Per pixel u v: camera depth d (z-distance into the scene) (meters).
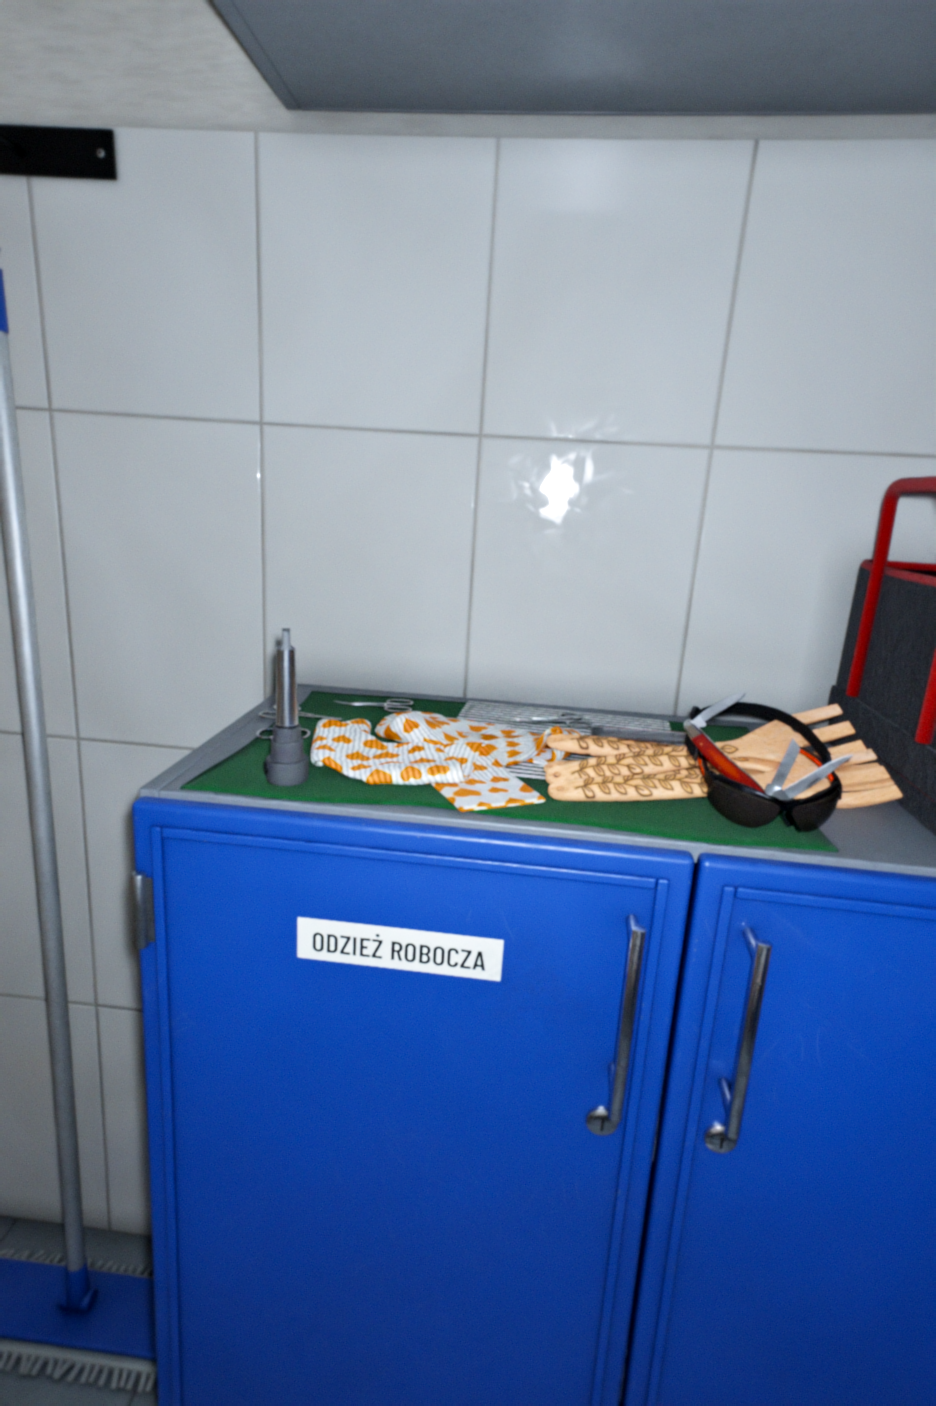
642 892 0.564
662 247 0.791
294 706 0.621
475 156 0.790
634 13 0.615
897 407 0.805
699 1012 0.583
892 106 0.735
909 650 0.672
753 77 0.695
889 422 0.809
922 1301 0.626
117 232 0.846
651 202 0.783
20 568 0.819
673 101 0.742
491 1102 0.625
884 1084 0.581
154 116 0.821
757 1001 0.531
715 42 0.647
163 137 0.818
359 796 0.615
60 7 0.806
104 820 1.035
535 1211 0.647
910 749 0.643
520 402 0.843
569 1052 0.605
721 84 0.709
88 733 1.005
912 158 0.751
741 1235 0.630
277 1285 0.700
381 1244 0.675
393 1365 0.708
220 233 0.835
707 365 0.814
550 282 0.811
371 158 0.801
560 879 0.569
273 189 0.818
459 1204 0.655
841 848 0.579
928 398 0.800
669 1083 0.605
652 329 0.811
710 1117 0.606
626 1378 0.688
